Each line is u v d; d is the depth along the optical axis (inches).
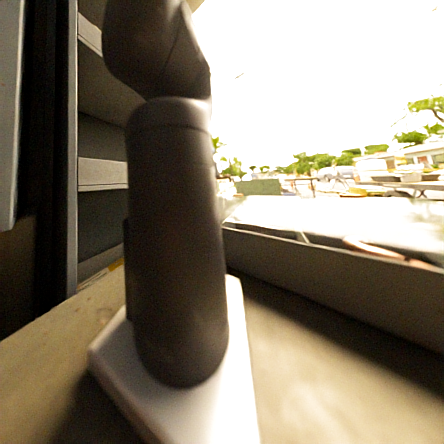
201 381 2.60
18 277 7.79
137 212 3.24
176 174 3.00
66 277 6.09
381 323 3.58
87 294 5.62
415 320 3.23
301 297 4.77
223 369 2.79
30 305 8.05
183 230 2.88
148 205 3.05
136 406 2.42
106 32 3.70
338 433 2.24
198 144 3.33
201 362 2.64
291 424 2.35
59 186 8.59
